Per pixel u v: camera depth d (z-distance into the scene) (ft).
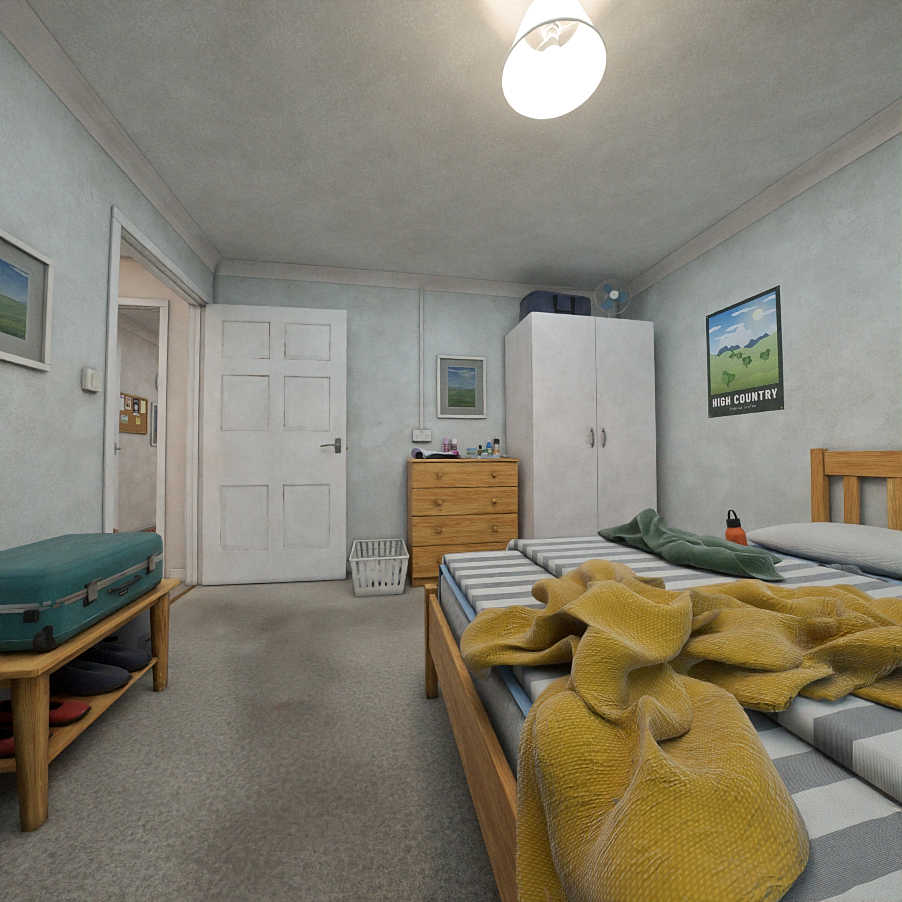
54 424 4.660
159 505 8.985
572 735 1.496
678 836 1.113
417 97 5.035
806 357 6.384
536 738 1.547
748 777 1.222
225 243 8.516
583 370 9.090
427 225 7.943
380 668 5.359
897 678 1.655
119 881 2.543
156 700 4.579
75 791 3.257
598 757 1.438
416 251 8.967
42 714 2.965
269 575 8.966
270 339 9.098
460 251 8.976
